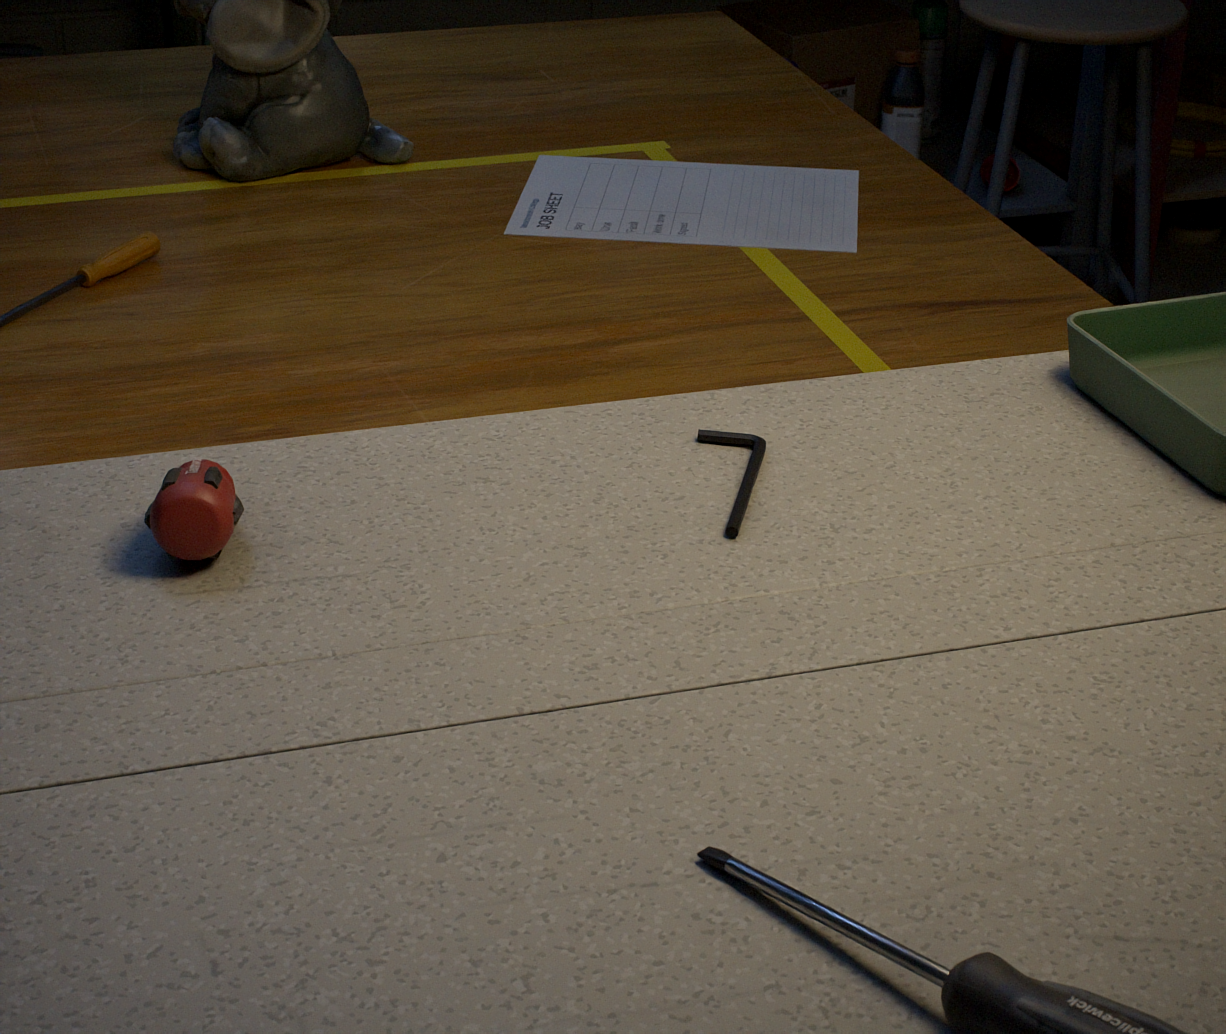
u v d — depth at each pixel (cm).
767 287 165.7
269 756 73.5
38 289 163.3
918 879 67.8
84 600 82.8
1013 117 285.4
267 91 183.9
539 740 74.6
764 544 87.6
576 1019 61.7
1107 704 77.1
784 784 72.4
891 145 198.0
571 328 157.8
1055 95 387.1
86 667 78.5
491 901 66.5
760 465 93.6
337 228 176.2
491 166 191.0
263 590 83.7
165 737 74.4
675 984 63.1
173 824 69.9
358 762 73.2
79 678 77.8
